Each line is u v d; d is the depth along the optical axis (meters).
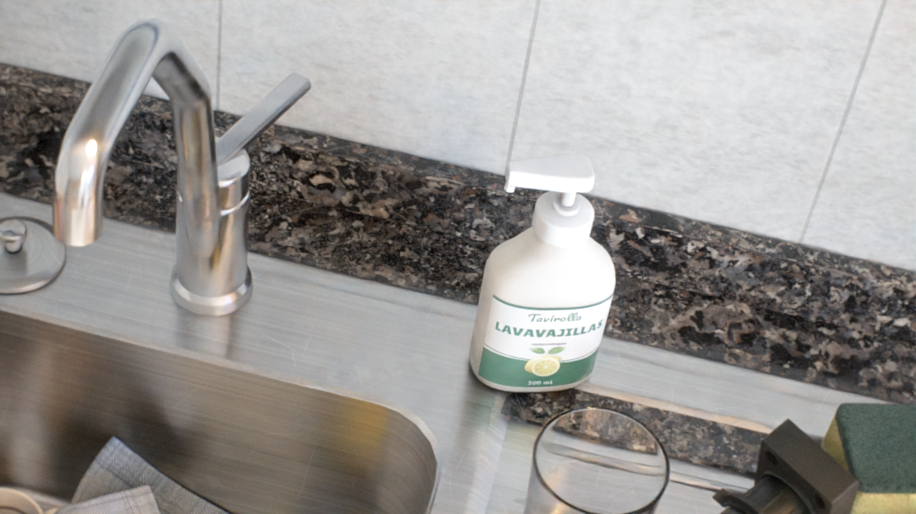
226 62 1.065
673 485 0.979
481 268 1.086
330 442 1.022
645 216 1.067
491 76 1.030
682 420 1.012
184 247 0.993
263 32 1.042
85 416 1.054
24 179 1.092
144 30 0.753
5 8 1.071
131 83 0.732
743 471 0.990
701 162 1.042
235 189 0.961
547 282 0.944
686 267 1.079
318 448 1.028
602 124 1.038
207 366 1.001
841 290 1.064
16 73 1.093
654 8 0.970
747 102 1.002
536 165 0.905
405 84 1.048
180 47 0.791
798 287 1.070
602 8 0.978
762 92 0.995
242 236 0.995
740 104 1.005
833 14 0.946
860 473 0.935
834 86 0.981
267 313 1.030
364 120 1.075
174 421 1.039
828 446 0.981
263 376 0.997
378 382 1.000
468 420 0.988
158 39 0.756
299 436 1.024
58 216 0.714
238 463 1.052
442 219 1.094
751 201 1.055
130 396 1.033
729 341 1.066
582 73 1.014
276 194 1.110
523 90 1.032
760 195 1.050
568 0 0.979
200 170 0.915
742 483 0.986
